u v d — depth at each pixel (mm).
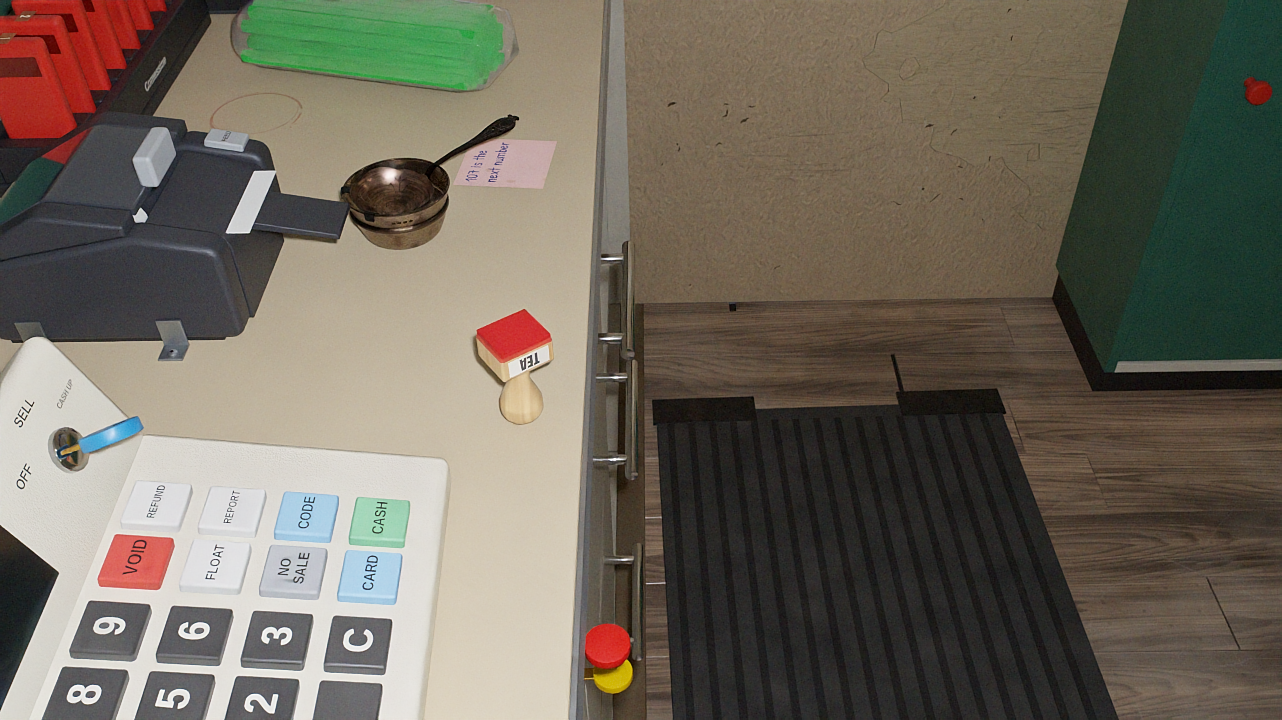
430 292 785
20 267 706
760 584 1725
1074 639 1644
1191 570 1738
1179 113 1663
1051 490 1864
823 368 2094
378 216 787
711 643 1647
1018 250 2165
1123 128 1860
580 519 630
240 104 986
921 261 2181
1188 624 1666
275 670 521
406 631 547
